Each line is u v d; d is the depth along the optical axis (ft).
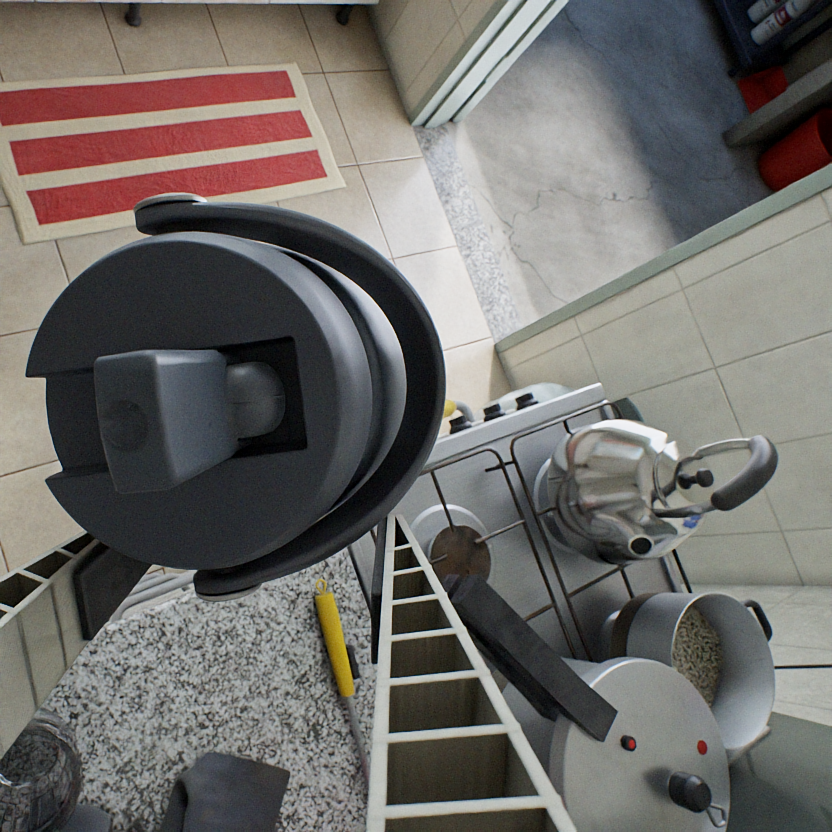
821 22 8.930
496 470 2.784
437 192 6.693
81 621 0.374
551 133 7.553
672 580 3.005
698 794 1.792
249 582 0.368
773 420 4.368
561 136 7.608
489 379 6.440
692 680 2.665
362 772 2.186
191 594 2.102
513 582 2.697
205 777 1.946
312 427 0.328
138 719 1.959
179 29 5.916
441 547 2.506
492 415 3.217
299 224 0.368
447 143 6.891
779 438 4.366
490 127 7.189
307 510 0.337
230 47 6.089
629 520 2.369
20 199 5.023
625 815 1.825
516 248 6.954
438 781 0.224
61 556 0.385
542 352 6.019
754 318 4.293
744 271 4.266
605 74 8.172
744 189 8.805
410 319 0.420
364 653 2.278
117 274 0.329
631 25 8.604
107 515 0.349
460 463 2.720
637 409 4.923
